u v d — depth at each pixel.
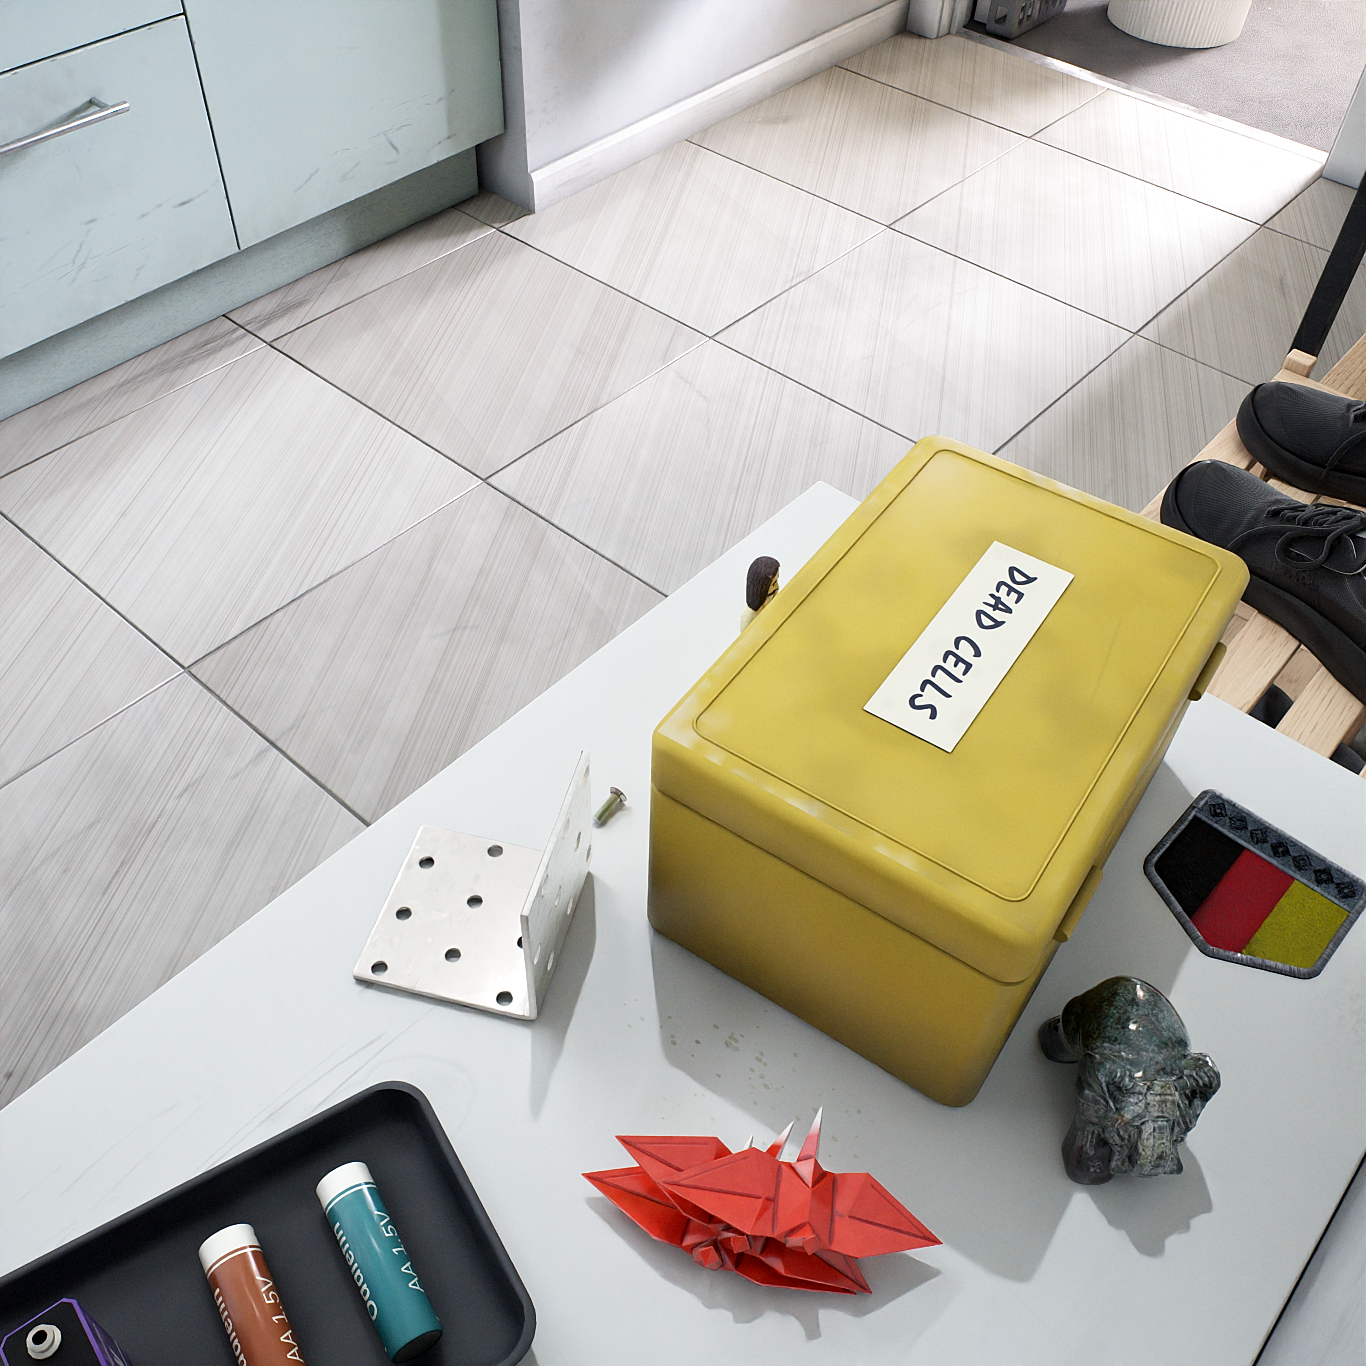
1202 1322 0.344
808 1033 0.397
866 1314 0.343
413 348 1.890
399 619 1.521
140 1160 0.365
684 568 1.592
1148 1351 0.339
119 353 1.832
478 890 0.424
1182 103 2.507
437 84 1.938
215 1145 0.369
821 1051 0.393
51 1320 0.291
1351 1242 0.324
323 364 1.858
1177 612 0.388
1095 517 0.416
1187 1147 0.376
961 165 2.319
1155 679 0.369
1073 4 2.840
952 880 0.322
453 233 2.111
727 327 1.952
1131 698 0.364
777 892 0.360
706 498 1.682
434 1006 0.400
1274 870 0.441
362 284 2.001
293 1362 0.316
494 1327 0.335
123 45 1.553
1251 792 0.464
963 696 0.362
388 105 1.890
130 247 1.695
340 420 1.772
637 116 2.245
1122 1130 0.351
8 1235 0.350
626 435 1.766
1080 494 0.424
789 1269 0.339
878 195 2.235
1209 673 0.398
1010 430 1.797
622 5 2.084
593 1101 0.381
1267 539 0.986
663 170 2.274
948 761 0.347
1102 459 1.760
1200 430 1.810
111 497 1.652
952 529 0.410
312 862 1.293
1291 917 0.429
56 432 1.737
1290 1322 0.332
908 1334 0.340
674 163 2.292
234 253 1.821
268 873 1.282
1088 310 2.009
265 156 1.779
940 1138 0.376
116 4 1.522
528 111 2.047
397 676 1.461
